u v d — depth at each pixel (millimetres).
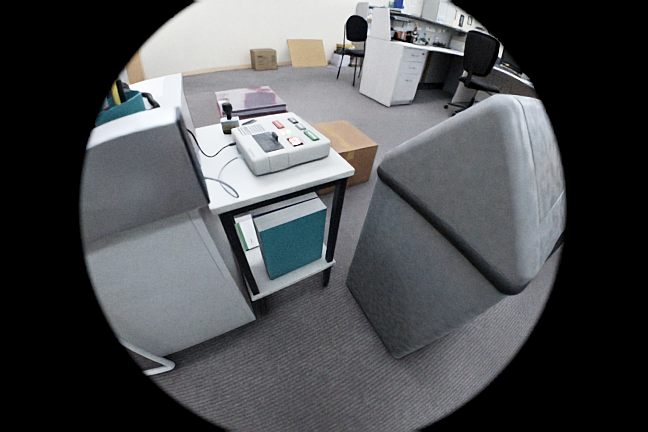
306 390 647
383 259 603
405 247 503
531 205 254
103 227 221
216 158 491
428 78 3416
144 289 420
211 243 434
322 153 499
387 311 668
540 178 267
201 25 3121
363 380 677
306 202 619
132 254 352
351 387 660
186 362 667
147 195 229
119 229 235
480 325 818
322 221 642
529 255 265
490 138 268
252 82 3179
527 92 2520
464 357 727
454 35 2907
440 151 347
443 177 358
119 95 241
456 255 377
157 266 400
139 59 2937
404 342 625
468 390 634
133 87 621
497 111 248
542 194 271
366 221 624
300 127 519
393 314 639
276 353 725
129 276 378
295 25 3851
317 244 718
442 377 680
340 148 1225
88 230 210
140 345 552
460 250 360
